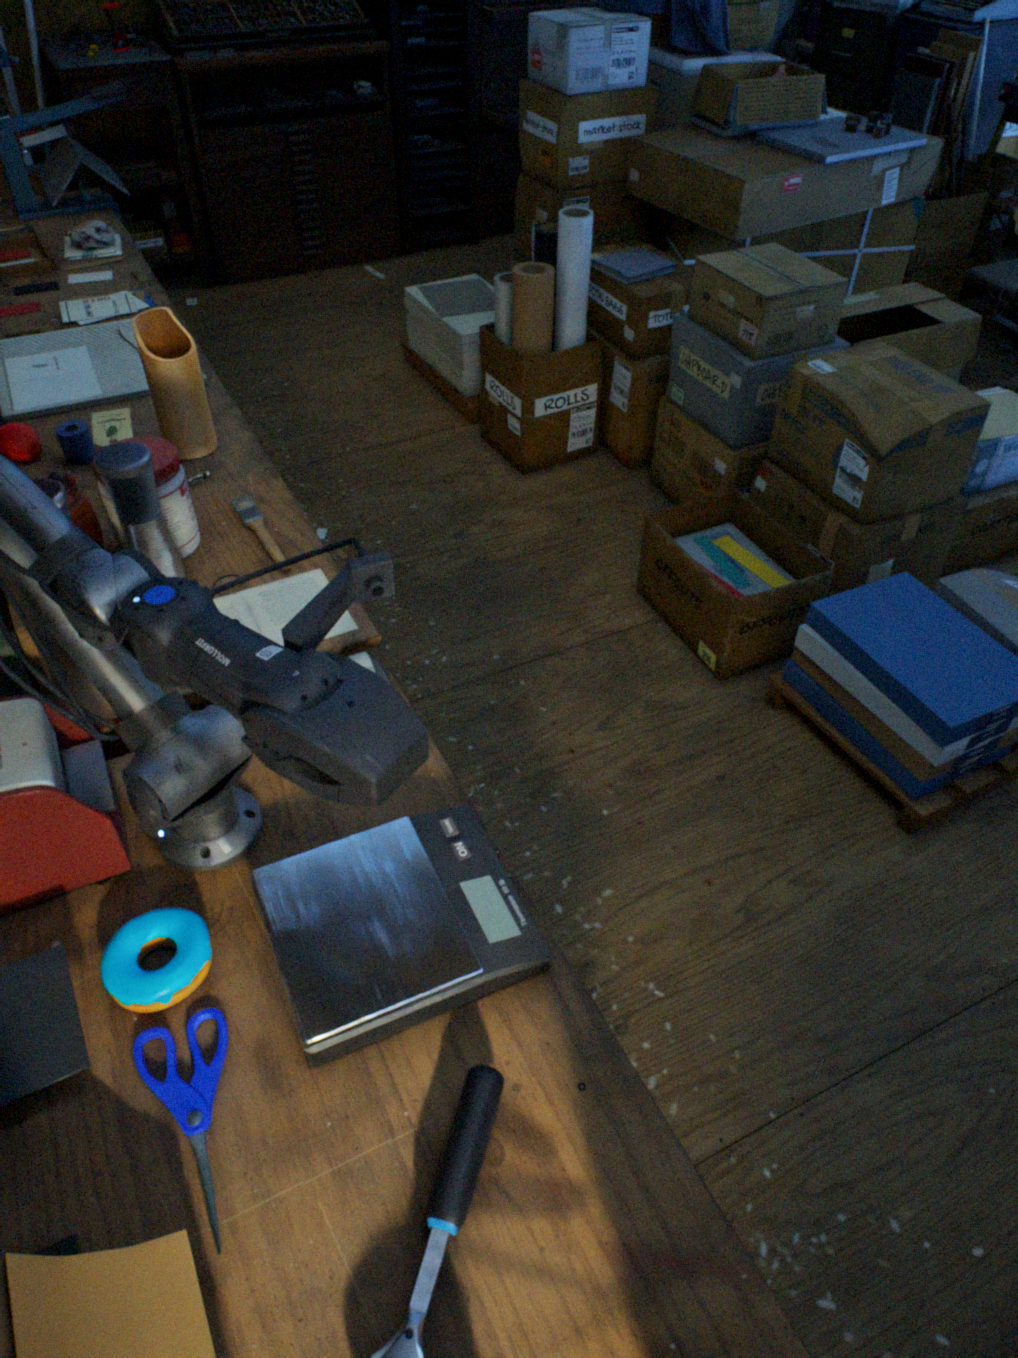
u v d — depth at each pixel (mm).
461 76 4320
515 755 2238
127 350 1738
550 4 4296
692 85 3137
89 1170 751
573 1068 813
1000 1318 1416
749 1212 1520
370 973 833
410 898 889
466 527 2930
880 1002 1785
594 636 2555
